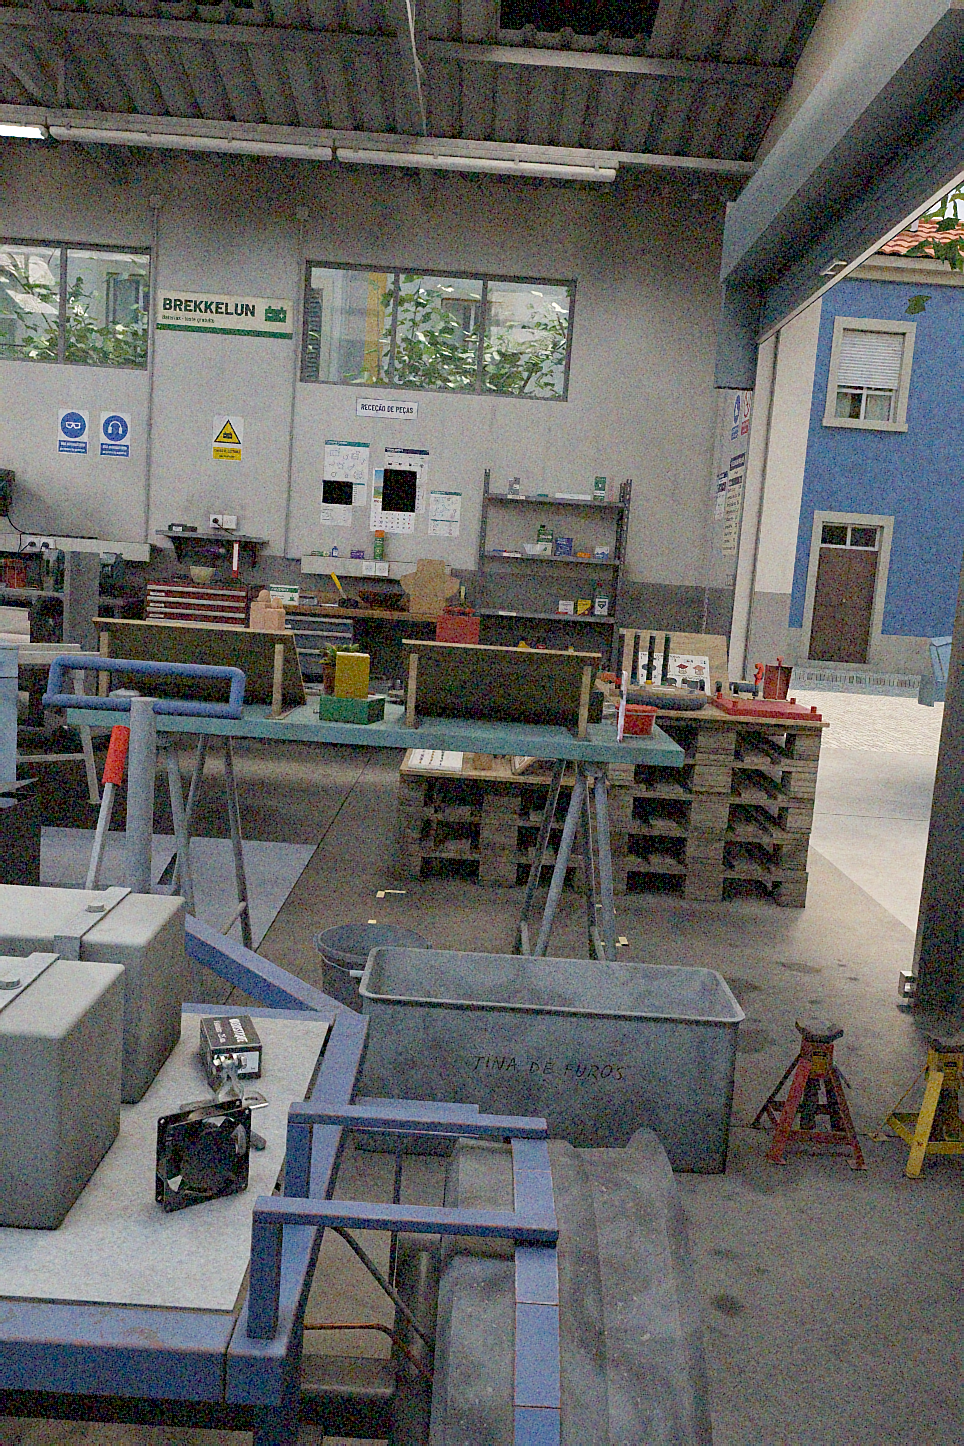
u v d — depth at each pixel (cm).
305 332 783.8
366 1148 243.5
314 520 791.8
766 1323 196.4
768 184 522.5
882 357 1856.1
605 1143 243.5
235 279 771.5
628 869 453.3
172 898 155.6
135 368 786.3
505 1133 117.2
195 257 769.6
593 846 453.3
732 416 733.0
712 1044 240.9
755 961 386.4
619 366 779.8
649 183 765.9
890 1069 306.0
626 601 799.8
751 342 630.4
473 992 270.0
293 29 631.2
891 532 1879.5
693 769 450.3
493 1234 99.3
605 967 269.4
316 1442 129.1
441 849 456.6
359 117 719.4
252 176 763.3
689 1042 240.8
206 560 794.9
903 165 417.7
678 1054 241.1
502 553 760.9
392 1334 136.2
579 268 771.6
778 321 574.6
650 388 781.7
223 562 795.2
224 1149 120.7
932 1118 252.0
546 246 769.8
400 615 735.5
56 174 762.6
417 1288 147.1
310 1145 118.0
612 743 269.0
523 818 455.8
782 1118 254.2
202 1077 148.4
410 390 788.9
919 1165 250.0
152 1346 98.7
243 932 335.2
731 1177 244.1
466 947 379.3
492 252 770.1
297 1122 117.0
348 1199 225.1
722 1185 240.6
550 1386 90.0
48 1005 117.1
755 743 490.6
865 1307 202.8
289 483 786.6
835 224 499.5
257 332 775.5
